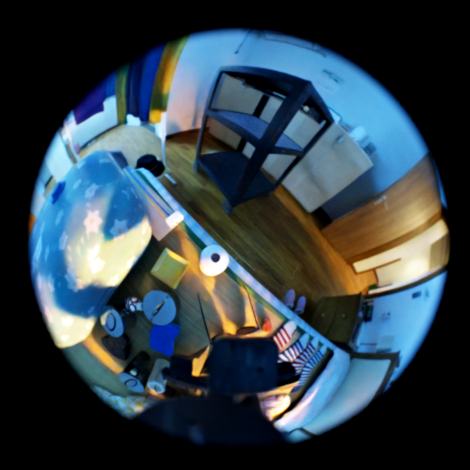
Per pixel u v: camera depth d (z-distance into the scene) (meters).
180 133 1.263
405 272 1.177
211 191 1.077
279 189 1.462
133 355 0.149
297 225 1.320
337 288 1.237
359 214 0.920
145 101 0.174
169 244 0.325
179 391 0.138
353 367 0.230
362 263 1.348
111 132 0.880
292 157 1.101
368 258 1.159
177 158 1.103
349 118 0.485
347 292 1.311
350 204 1.229
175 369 0.073
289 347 0.312
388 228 0.688
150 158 0.645
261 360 0.052
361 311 0.491
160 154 1.049
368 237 0.982
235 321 0.308
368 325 0.487
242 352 0.056
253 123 0.600
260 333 0.313
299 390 0.217
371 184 0.820
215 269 0.246
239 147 1.146
